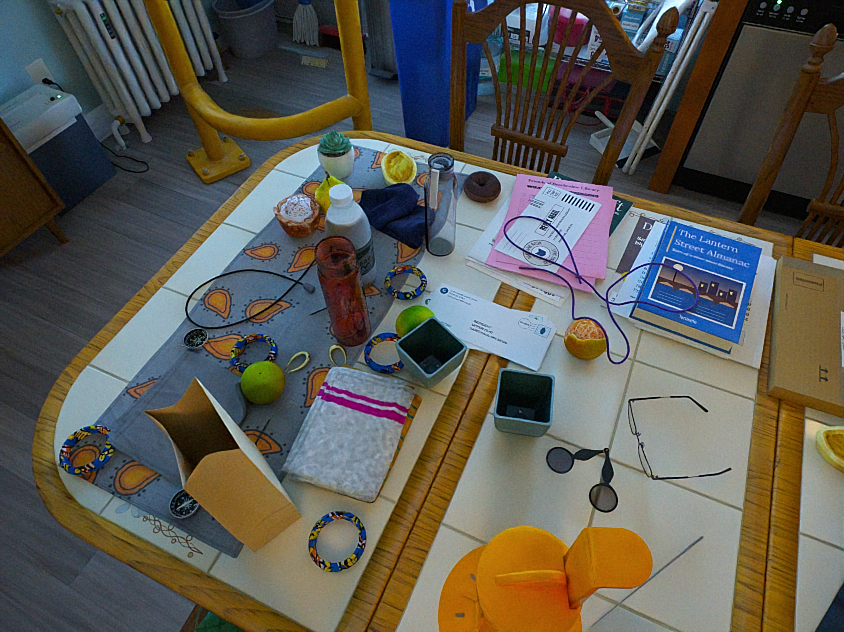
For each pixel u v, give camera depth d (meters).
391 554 0.802
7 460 1.713
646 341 1.011
